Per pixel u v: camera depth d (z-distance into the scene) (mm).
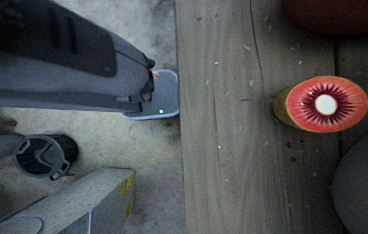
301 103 76
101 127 1015
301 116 76
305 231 105
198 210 116
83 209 564
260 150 109
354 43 101
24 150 913
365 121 100
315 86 75
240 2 111
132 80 74
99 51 55
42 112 1079
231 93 112
